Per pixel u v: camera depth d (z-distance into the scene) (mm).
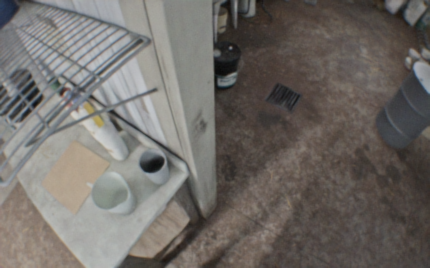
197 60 455
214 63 1931
